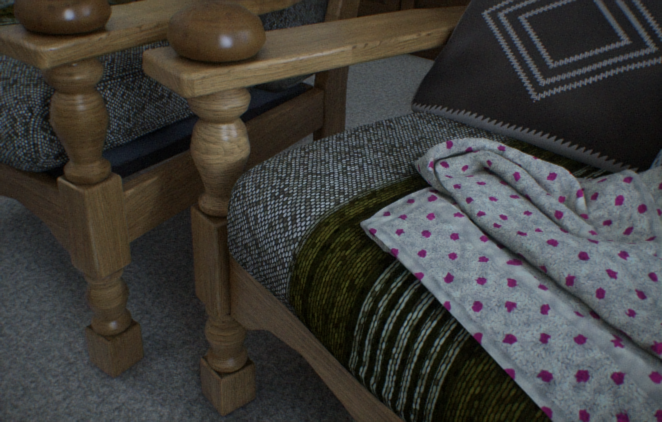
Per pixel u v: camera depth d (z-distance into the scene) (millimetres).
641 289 476
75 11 700
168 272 1233
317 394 989
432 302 503
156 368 1014
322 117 1348
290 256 600
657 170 563
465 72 798
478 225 551
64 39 706
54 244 1290
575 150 722
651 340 437
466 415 463
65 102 769
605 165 707
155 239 1328
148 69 685
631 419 394
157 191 959
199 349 1057
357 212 597
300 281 592
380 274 537
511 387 442
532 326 445
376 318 527
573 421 411
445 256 508
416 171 678
